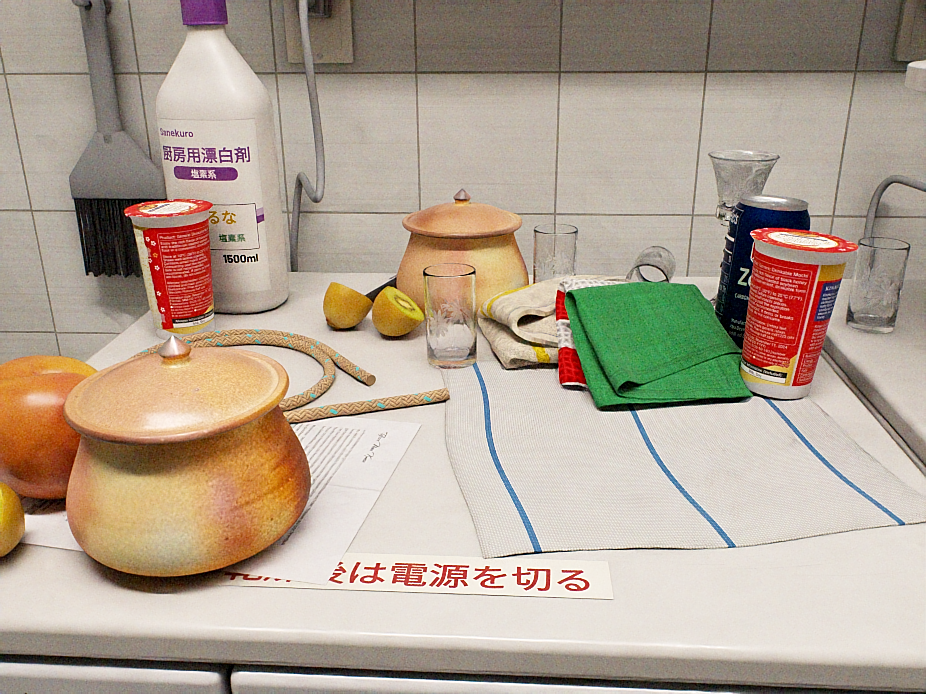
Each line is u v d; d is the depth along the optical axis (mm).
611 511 474
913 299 818
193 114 724
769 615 395
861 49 861
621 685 388
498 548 442
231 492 408
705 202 928
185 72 723
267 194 763
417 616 396
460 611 399
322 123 924
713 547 443
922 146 891
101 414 402
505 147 920
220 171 738
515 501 485
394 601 406
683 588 414
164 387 409
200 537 401
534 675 386
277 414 444
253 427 420
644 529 457
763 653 374
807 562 432
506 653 382
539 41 878
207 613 399
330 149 934
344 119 921
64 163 959
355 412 591
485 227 743
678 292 676
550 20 870
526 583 417
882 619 391
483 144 921
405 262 775
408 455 539
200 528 401
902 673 371
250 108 728
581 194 934
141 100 928
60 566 434
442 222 746
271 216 773
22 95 934
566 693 387
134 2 891
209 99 718
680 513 472
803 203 661
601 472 515
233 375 426
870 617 393
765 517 466
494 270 748
